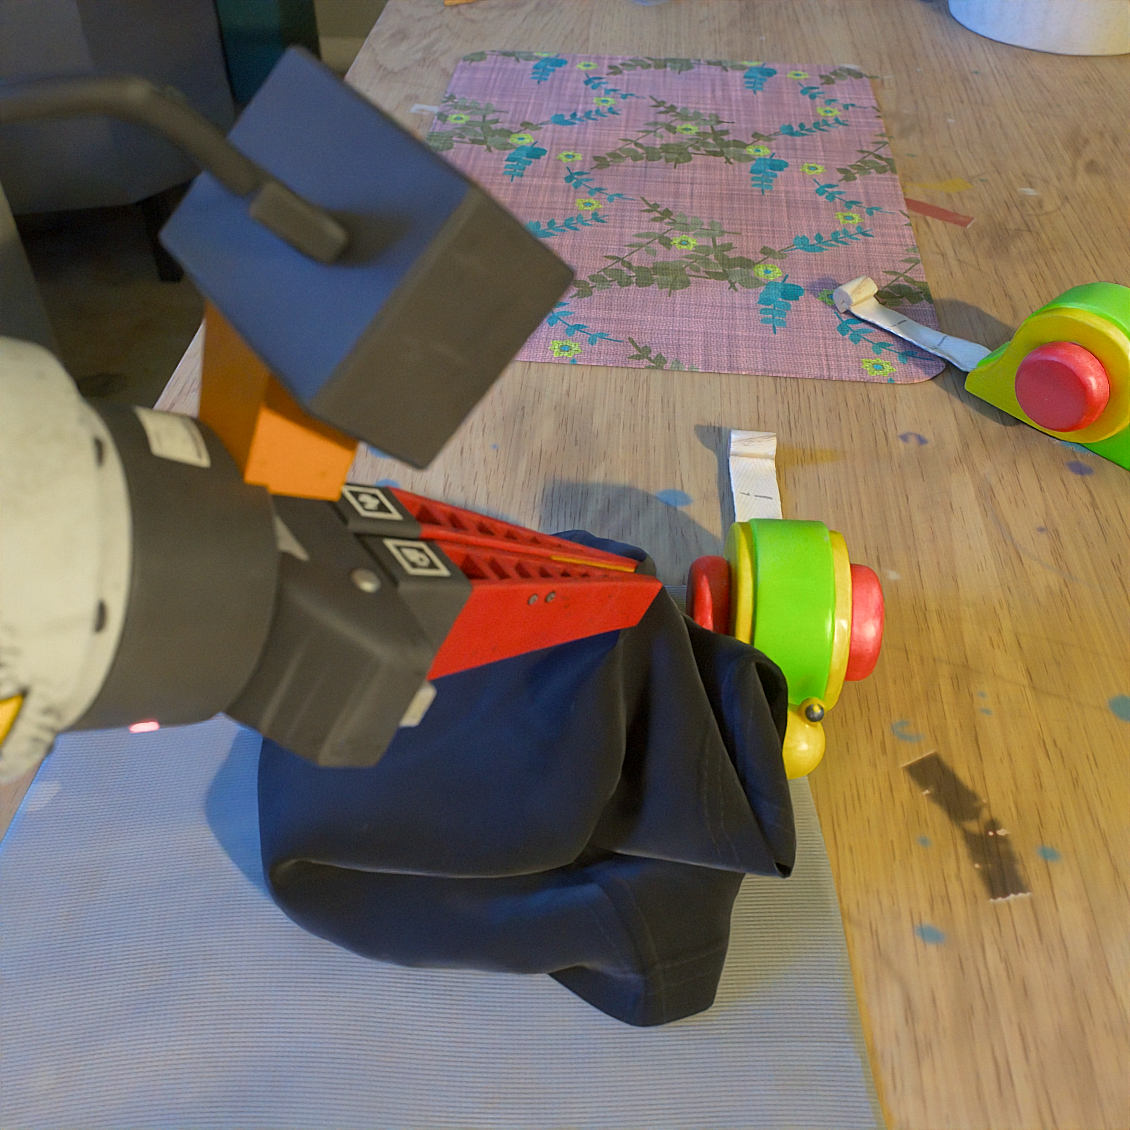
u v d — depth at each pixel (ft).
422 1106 0.985
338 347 0.590
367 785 1.134
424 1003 1.051
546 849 1.085
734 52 2.804
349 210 0.614
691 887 1.075
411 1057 1.015
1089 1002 1.061
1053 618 1.418
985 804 1.218
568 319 1.900
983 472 1.626
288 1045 1.021
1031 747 1.274
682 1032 1.034
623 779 1.134
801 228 2.138
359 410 0.609
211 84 6.686
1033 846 1.181
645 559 1.135
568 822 1.086
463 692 1.225
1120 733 1.289
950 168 2.343
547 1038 1.028
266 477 0.694
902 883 1.149
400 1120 0.976
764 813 1.087
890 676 1.347
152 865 1.152
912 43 2.861
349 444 0.712
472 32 2.887
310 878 1.078
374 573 0.753
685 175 2.295
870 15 3.007
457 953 1.044
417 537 0.883
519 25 2.927
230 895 1.129
